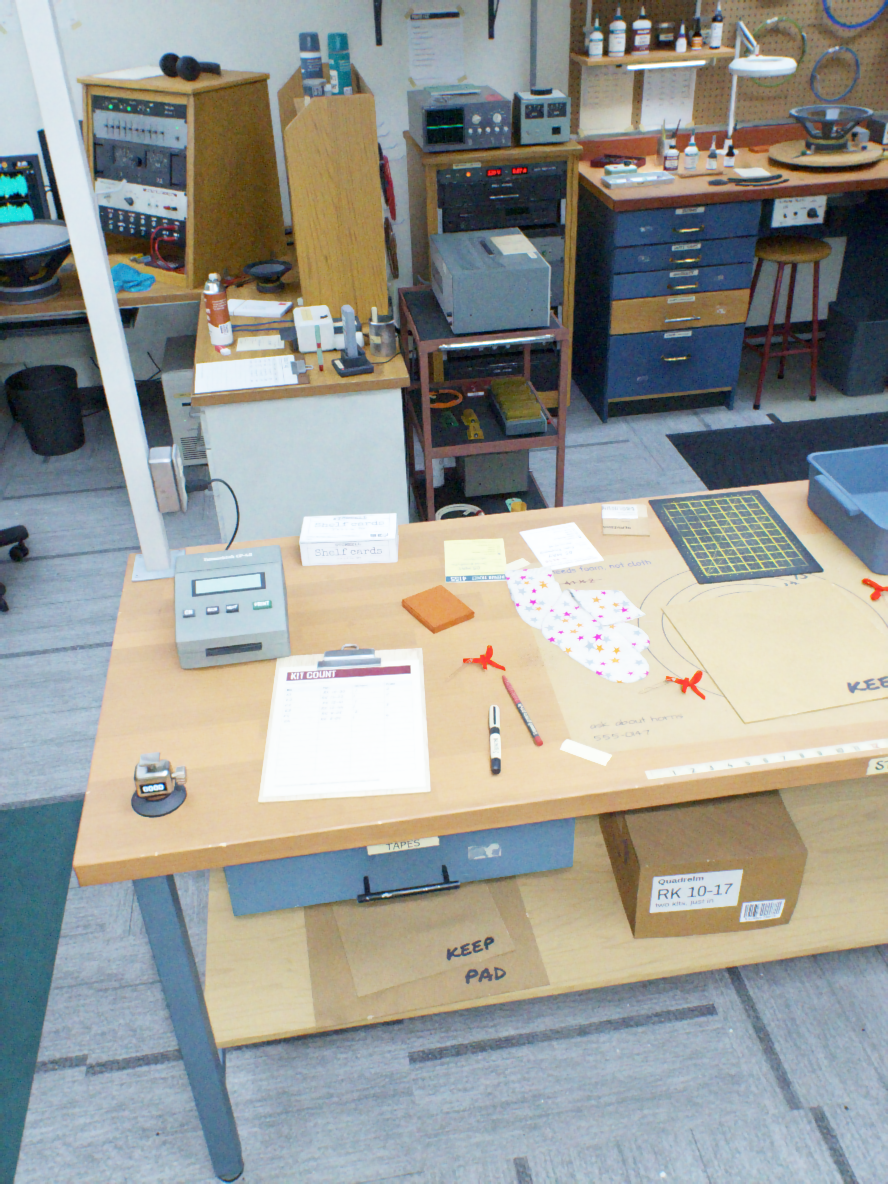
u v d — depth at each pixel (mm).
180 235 3614
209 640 1605
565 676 1583
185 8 3910
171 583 1842
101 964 2215
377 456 3047
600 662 1605
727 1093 1931
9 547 3681
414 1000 1859
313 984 1894
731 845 1875
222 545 1945
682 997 2098
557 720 1500
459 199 3853
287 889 1450
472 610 1715
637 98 4298
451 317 2981
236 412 2909
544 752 1446
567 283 4084
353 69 3462
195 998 1556
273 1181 1830
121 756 1471
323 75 3540
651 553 1867
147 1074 2004
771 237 4290
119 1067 2018
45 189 3871
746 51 4234
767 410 4400
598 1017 2067
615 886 2059
